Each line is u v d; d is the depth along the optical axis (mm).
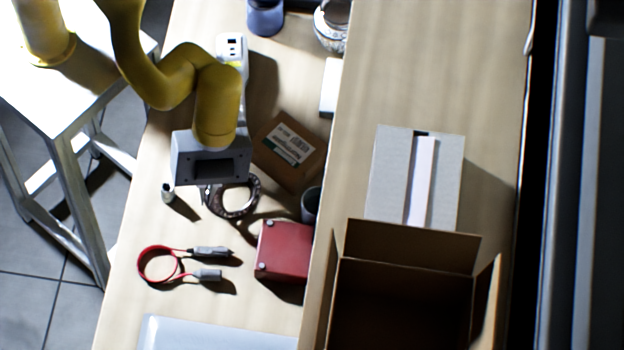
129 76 1940
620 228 995
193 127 2017
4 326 3209
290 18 2516
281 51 2482
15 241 3318
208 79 1932
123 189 3371
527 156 1279
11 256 3299
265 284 2256
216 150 2026
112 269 2287
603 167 1020
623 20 968
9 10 2574
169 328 2212
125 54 1921
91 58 2509
